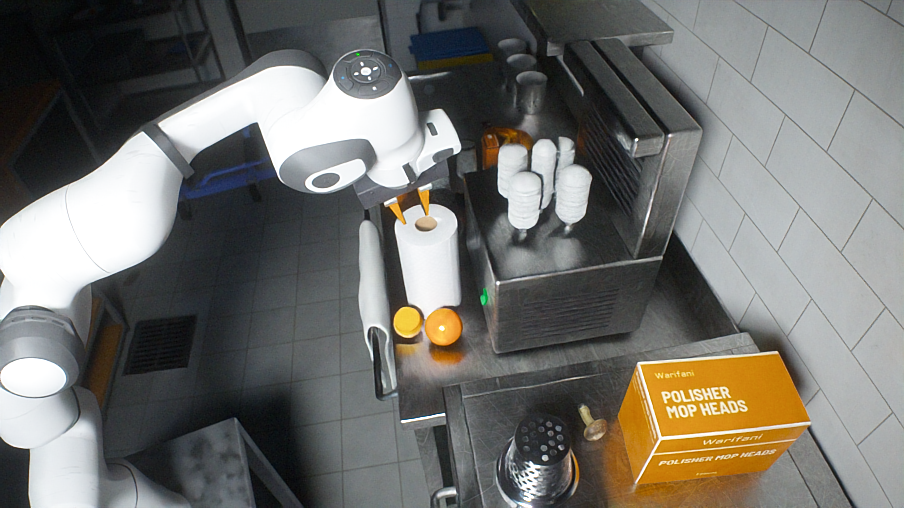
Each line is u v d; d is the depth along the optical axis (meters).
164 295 2.475
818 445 0.784
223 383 2.117
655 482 0.733
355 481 1.811
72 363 0.558
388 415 1.981
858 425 0.694
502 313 0.978
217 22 3.453
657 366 0.696
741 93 0.864
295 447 1.910
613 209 0.985
